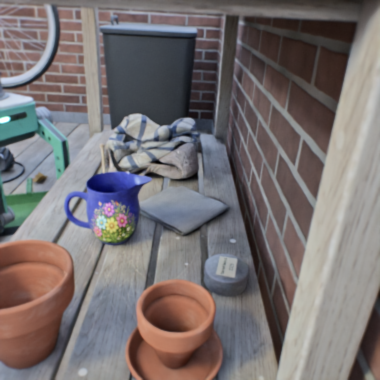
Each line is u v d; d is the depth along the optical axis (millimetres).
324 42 461
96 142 1222
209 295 456
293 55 597
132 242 714
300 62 557
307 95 517
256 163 859
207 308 457
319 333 287
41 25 2178
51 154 1904
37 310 394
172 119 1801
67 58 2256
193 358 476
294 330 321
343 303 273
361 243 250
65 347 502
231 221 804
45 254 494
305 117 521
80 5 230
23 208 1387
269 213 707
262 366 478
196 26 2169
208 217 792
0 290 481
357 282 264
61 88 2336
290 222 567
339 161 245
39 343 438
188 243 721
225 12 231
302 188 518
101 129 1317
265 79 806
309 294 289
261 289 742
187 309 479
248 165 965
